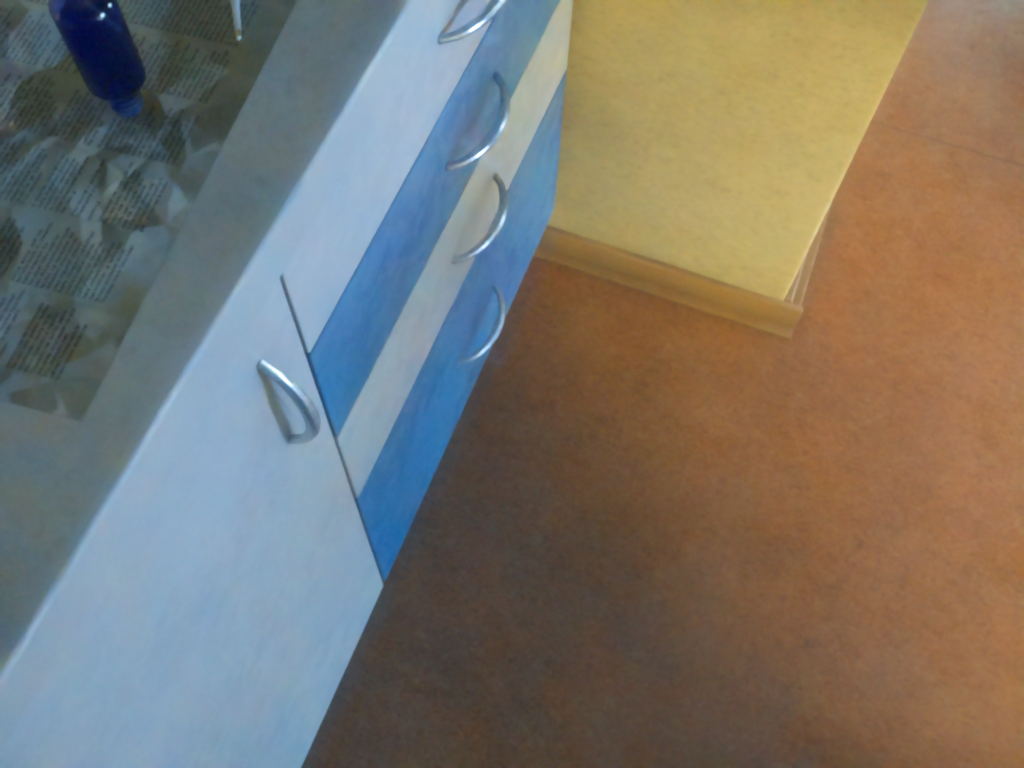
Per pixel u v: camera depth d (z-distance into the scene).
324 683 1.089
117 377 0.497
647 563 1.348
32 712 0.505
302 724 1.056
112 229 0.537
